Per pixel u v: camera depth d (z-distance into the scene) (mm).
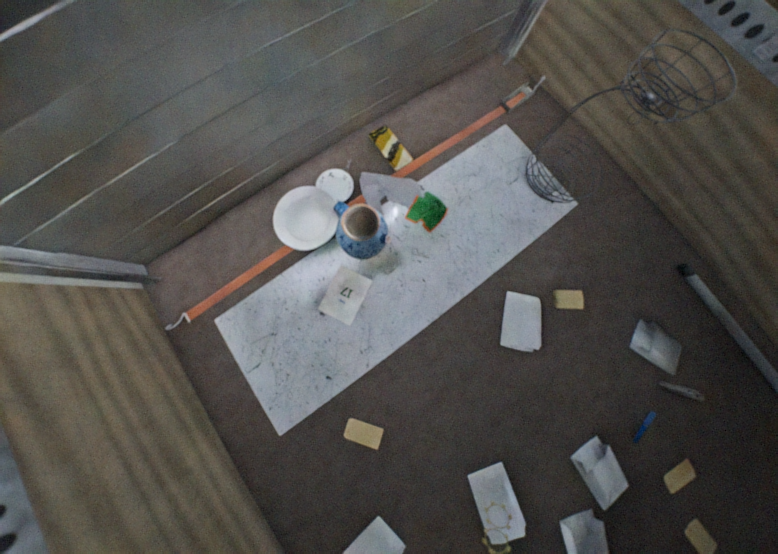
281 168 748
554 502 601
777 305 637
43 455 330
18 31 238
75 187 413
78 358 448
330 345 681
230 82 438
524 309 687
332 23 458
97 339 501
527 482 612
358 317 697
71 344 451
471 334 692
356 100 694
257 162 664
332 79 573
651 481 610
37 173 359
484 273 726
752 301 685
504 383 665
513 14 770
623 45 626
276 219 671
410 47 639
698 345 687
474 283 720
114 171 436
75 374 428
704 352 682
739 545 572
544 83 866
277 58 453
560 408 651
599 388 662
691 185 672
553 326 698
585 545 544
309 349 678
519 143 823
